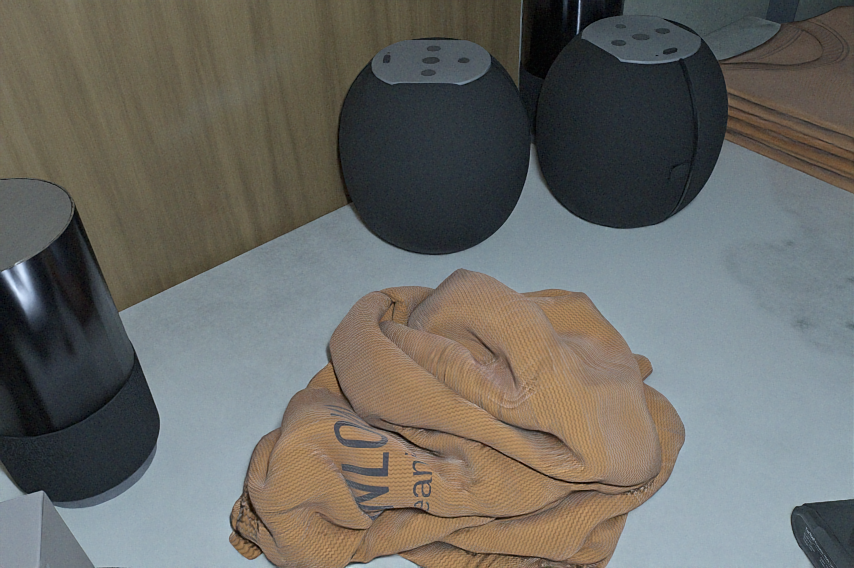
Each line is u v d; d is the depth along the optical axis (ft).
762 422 1.640
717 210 2.229
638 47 1.882
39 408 1.322
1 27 1.538
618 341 1.486
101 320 1.351
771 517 1.467
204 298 2.023
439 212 1.866
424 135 1.771
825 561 1.328
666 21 1.996
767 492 1.509
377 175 1.848
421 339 1.440
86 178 1.800
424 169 1.798
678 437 1.507
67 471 1.429
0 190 1.329
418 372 1.366
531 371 1.280
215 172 2.016
